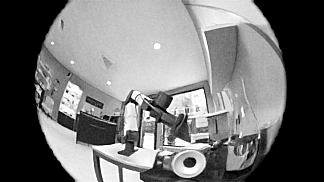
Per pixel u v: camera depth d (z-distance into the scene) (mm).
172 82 2692
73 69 1965
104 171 518
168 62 1936
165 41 1434
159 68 2139
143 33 1278
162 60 1889
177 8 820
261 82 125
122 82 2812
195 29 1123
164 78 2520
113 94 3884
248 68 214
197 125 560
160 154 1337
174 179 92
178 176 104
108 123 2129
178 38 1350
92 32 1018
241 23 116
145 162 242
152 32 1265
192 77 2392
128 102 534
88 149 1007
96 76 2480
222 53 320
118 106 4402
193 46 1466
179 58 1799
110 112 3809
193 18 837
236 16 114
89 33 1008
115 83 2892
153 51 1664
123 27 1118
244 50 199
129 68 2157
